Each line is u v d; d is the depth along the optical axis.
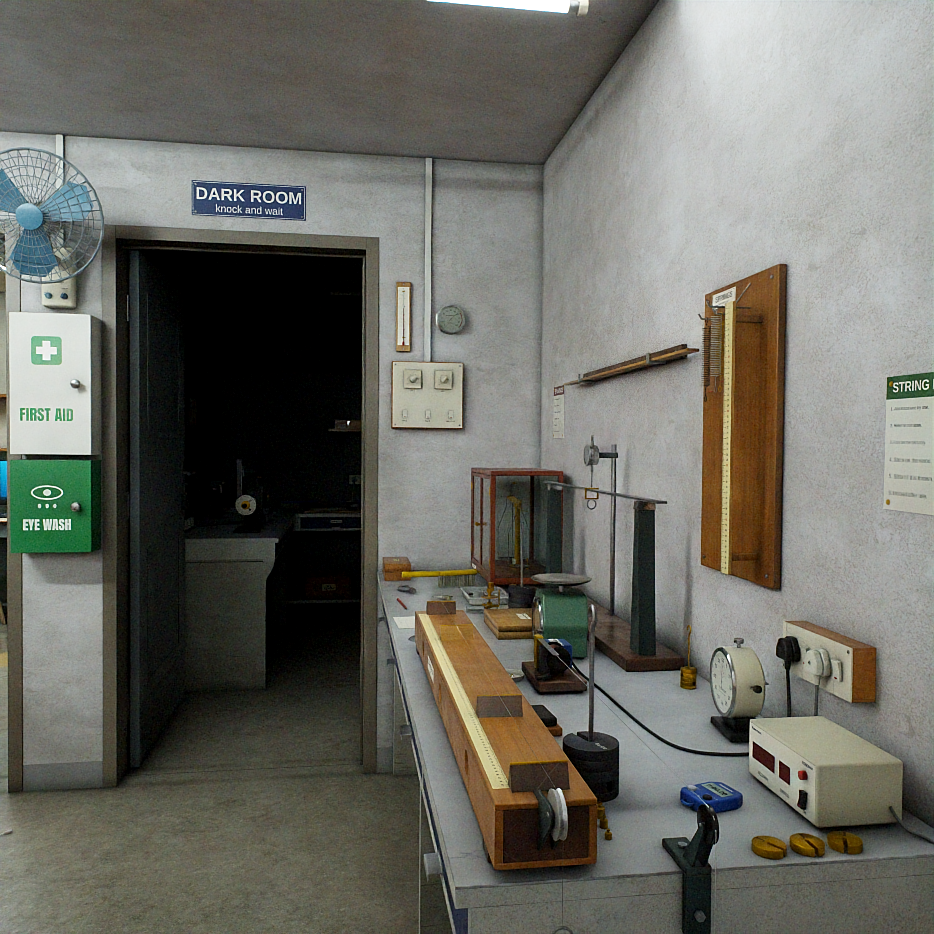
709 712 1.508
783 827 1.053
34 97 2.647
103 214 2.997
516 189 3.220
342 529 5.862
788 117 1.438
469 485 3.223
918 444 1.105
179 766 3.249
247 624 4.264
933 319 1.081
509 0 1.879
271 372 6.362
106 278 3.001
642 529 1.815
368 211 3.138
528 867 0.921
